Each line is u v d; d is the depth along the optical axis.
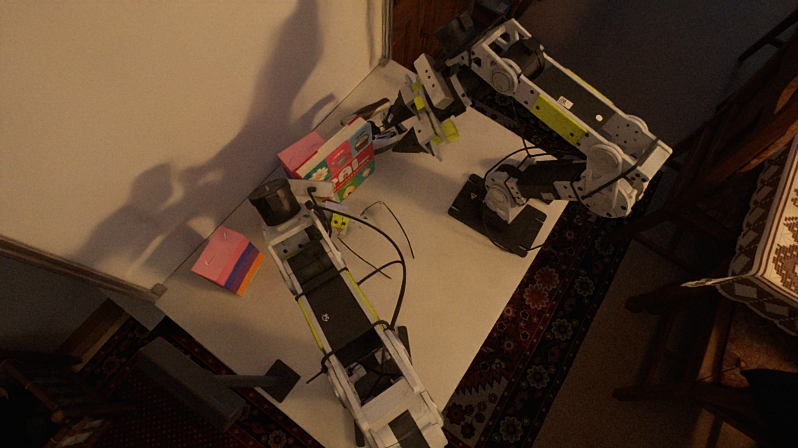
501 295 0.878
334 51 0.886
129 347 1.537
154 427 1.442
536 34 2.298
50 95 0.458
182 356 0.428
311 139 0.824
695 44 2.347
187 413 1.465
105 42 0.475
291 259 0.533
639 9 2.430
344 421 0.766
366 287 0.866
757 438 1.161
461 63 0.631
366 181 0.962
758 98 1.229
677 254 1.832
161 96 0.582
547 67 0.585
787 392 0.810
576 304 1.710
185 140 0.669
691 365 1.270
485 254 0.911
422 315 0.851
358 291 0.478
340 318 0.456
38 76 0.437
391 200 0.948
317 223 0.535
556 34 2.308
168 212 0.734
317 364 0.801
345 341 0.433
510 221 0.850
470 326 0.848
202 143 0.706
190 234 0.827
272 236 0.546
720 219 1.375
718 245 1.428
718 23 2.426
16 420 1.113
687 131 2.102
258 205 0.558
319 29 0.798
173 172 0.687
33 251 0.529
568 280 1.748
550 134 2.035
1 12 0.382
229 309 0.831
